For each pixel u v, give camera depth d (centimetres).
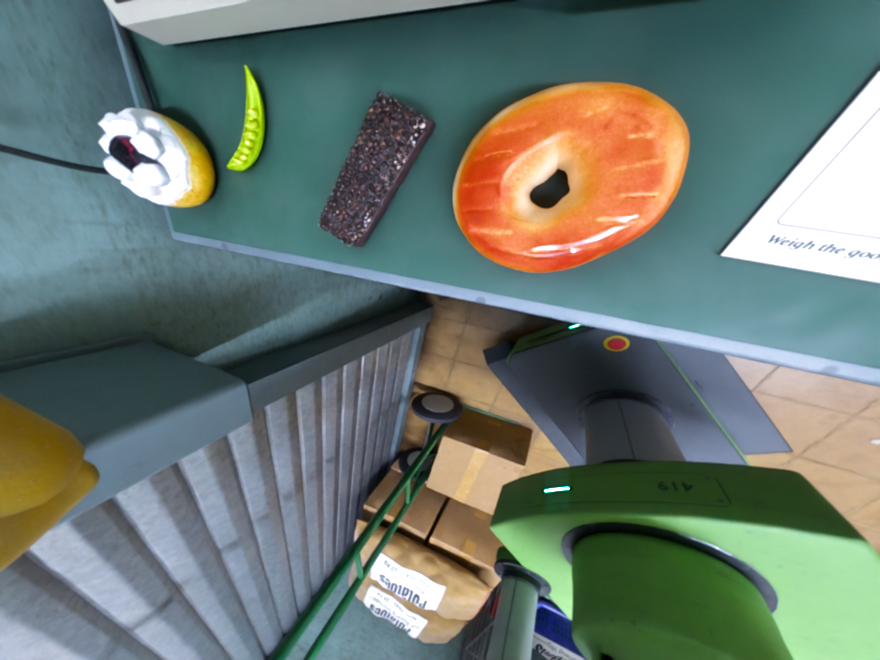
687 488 33.6
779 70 11.8
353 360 71.0
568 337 67.9
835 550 26.0
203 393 27.3
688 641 24.2
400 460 131.7
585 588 31.6
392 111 16.5
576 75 14.2
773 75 11.9
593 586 31.0
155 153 21.9
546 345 70.8
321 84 19.2
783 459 81.6
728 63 12.2
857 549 25.3
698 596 27.0
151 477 40.5
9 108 22.8
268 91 20.9
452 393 120.1
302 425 69.1
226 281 43.1
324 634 71.5
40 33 22.6
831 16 10.8
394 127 16.9
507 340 94.9
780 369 73.1
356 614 140.1
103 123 21.8
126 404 24.6
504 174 14.1
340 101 19.2
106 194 29.1
